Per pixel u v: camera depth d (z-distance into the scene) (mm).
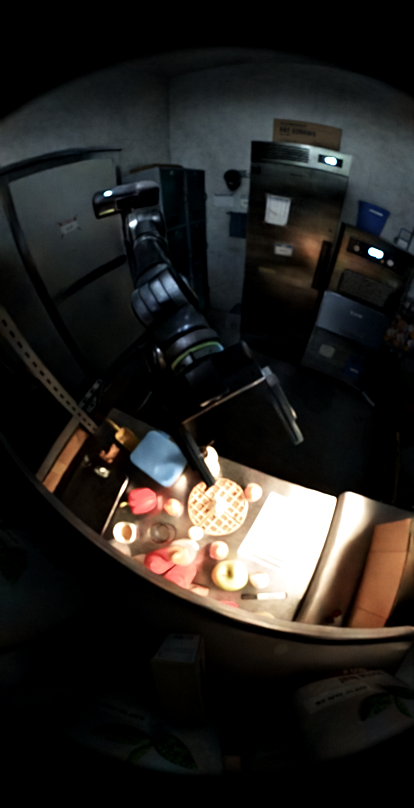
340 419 1748
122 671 82
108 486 597
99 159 544
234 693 75
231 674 93
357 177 738
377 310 1278
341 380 1831
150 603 138
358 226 908
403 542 359
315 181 666
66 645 85
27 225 524
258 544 538
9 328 297
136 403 1272
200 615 134
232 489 620
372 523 548
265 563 506
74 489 579
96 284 1303
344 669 80
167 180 908
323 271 1177
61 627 71
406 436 1229
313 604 422
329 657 95
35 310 945
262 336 1914
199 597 151
